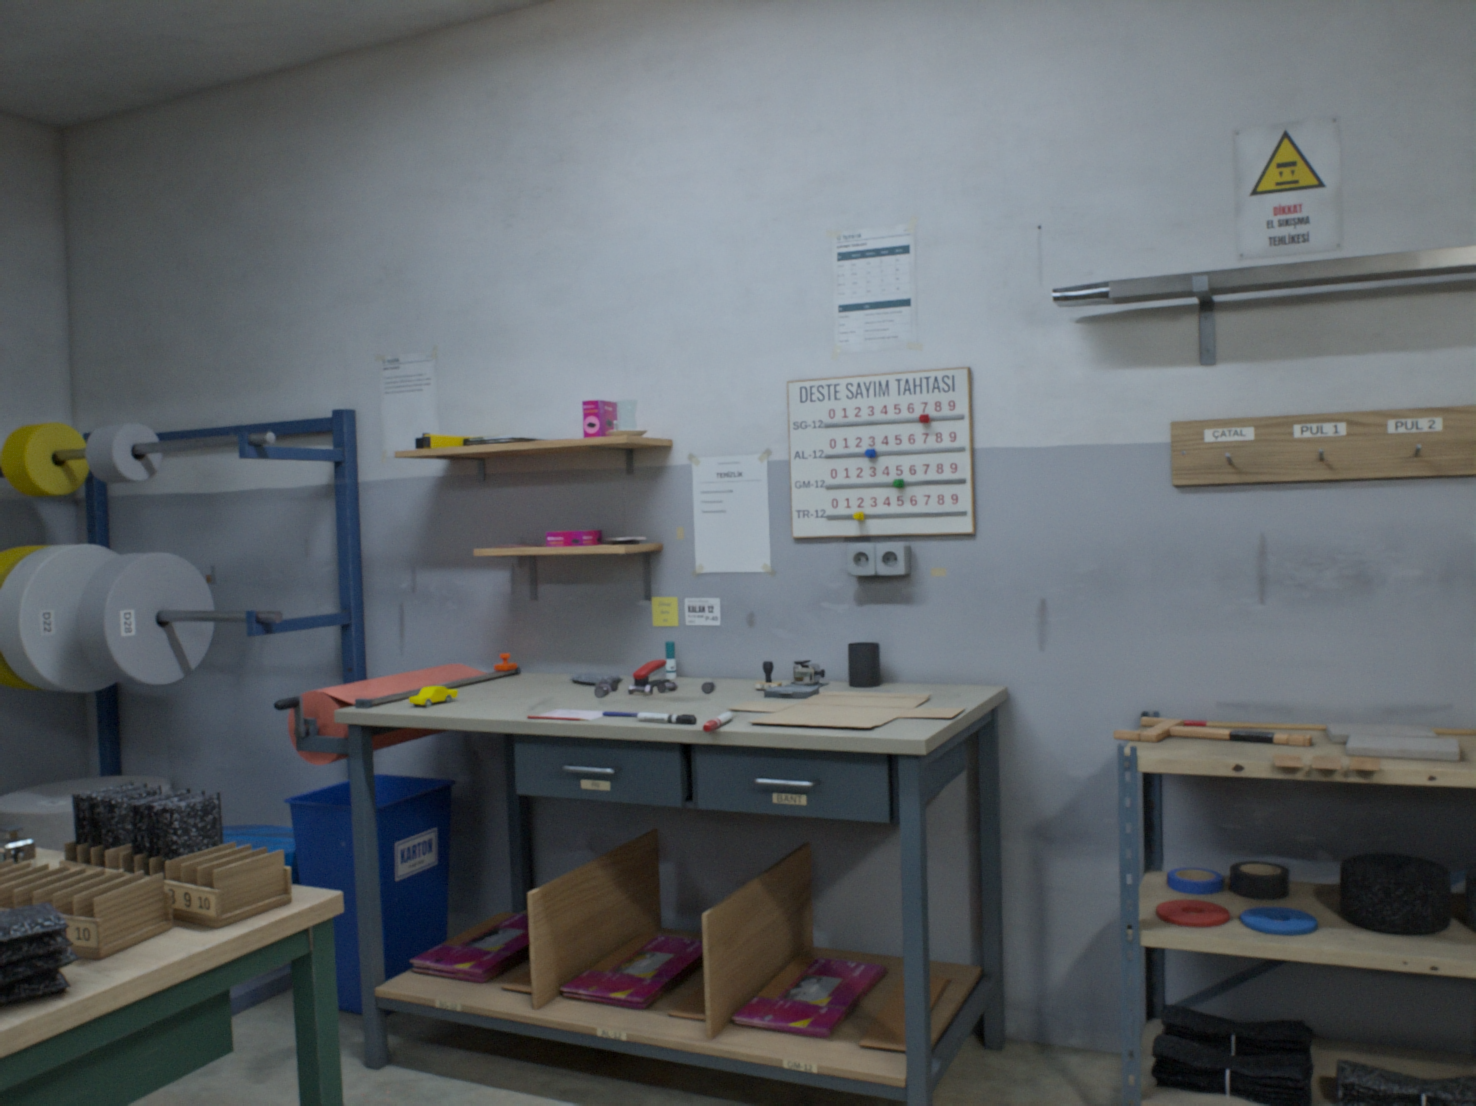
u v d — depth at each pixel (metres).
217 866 1.473
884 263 2.937
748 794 2.425
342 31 3.437
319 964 1.548
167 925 1.425
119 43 3.438
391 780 3.469
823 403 3.004
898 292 2.926
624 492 3.161
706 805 2.466
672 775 2.495
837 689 2.882
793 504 3.048
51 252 4.105
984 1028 2.841
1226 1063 2.369
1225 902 2.488
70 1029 1.230
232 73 3.715
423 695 2.835
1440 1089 2.215
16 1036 1.157
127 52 3.507
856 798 2.331
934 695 2.736
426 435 3.259
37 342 4.056
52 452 3.609
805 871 2.971
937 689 2.825
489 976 2.845
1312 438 2.546
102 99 3.879
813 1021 2.510
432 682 3.180
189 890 1.451
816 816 2.367
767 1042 2.467
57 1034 1.216
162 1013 1.333
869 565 2.929
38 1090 1.284
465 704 2.837
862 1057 2.383
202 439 3.355
